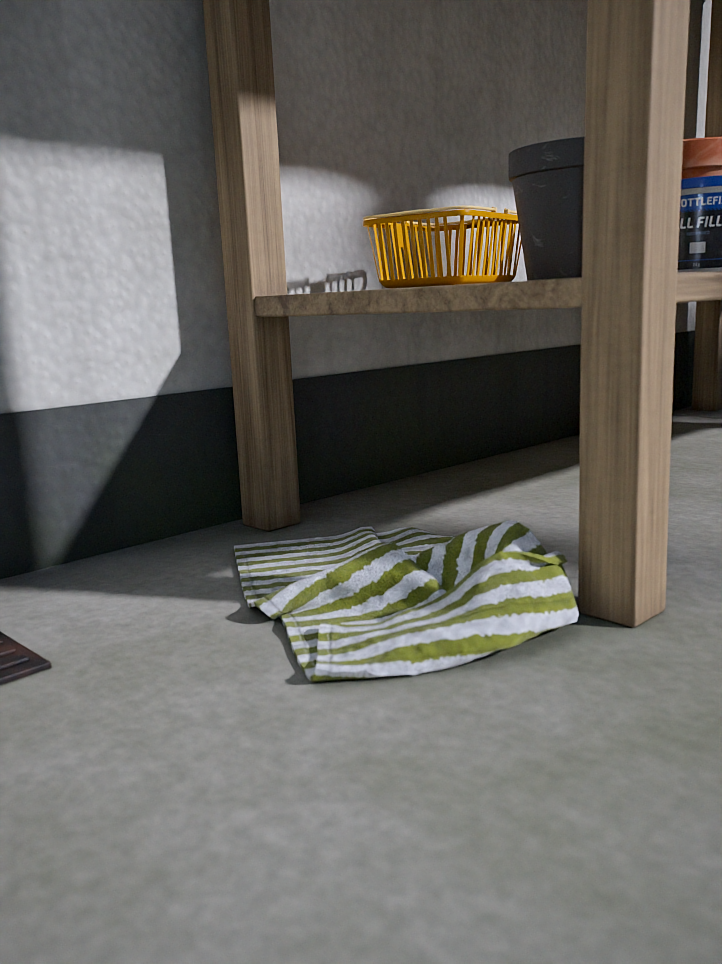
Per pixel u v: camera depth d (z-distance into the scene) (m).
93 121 0.851
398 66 1.127
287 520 0.983
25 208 0.815
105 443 0.896
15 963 0.343
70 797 0.456
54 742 0.515
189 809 0.440
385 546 0.704
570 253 0.769
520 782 0.451
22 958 0.346
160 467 0.945
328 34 1.040
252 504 0.978
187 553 0.896
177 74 0.908
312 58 1.028
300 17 1.009
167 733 0.519
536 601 0.617
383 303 0.778
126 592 0.781
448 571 0.695
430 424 1.252
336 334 1.107
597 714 0.519
